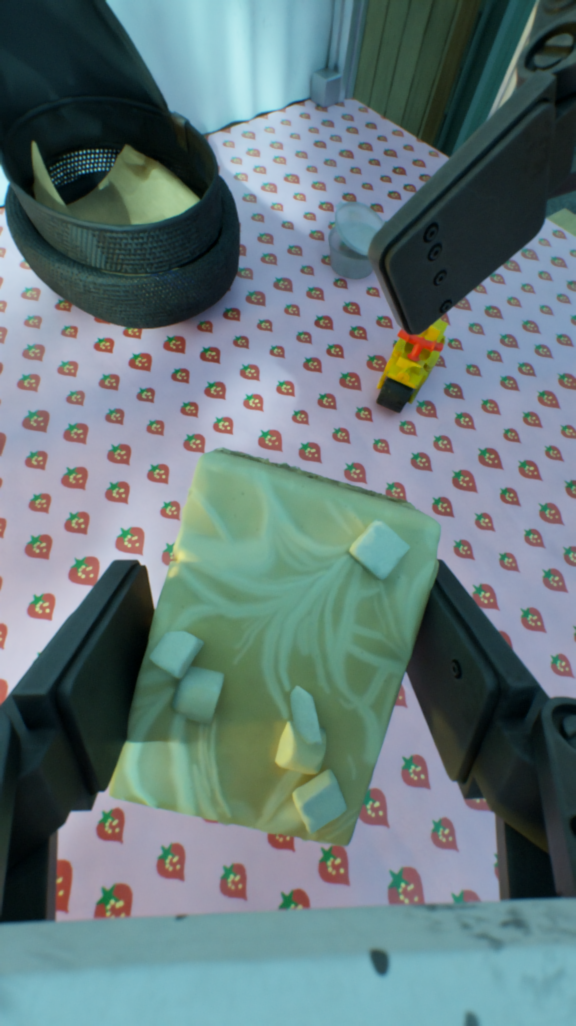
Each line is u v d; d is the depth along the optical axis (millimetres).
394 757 289
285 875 257
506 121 68
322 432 400
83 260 354
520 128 68
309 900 253
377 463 391
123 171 476
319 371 433
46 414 382
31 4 359
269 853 261
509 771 57
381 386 402
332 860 262
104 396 396
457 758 69
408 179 601
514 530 373
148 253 343
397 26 1525
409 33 1510
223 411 401
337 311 473
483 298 504
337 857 263
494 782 60
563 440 421
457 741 69
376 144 635
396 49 1573
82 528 339
